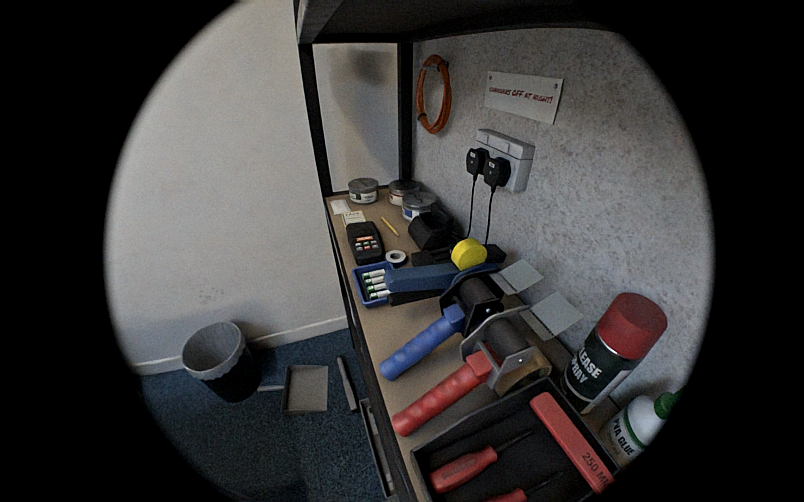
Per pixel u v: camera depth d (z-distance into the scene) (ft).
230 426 3.624
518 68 1.451
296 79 2.736
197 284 3.635
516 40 1.399
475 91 1.881
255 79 2.586
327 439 3.597
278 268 3.996
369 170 3.647
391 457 2.362
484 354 1.022
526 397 1.094
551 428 0.861
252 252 3.696
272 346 4.803
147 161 2.562
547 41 1.214
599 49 0.978
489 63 1.665
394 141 3.541
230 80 2.497
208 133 2.695
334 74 2.843
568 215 1.387
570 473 0.945
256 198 3.307
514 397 1.013
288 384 4.225
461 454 1.039
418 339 1.231
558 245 1.495
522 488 0.920
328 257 4.209
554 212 1.473
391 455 2.377
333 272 4.411
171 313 3.716
